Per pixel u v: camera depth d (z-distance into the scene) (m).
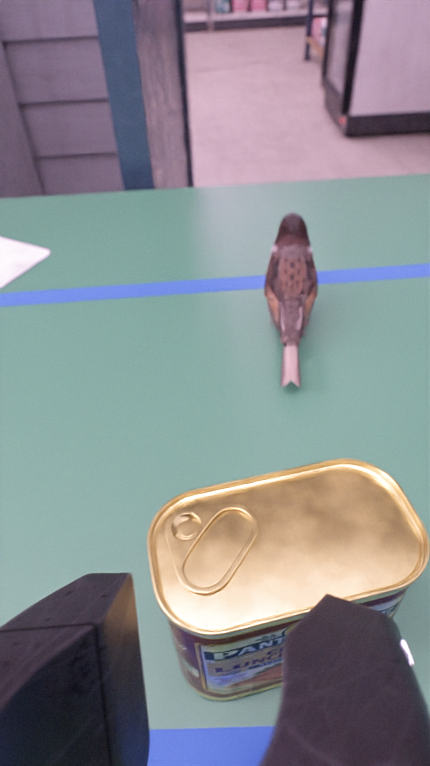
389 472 0.309
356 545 0.189
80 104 1.480
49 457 0.329
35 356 0.404
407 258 0.485
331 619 0.111
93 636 0.108
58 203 0.611
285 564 0.185
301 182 0.624
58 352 0.406
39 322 0.437
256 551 0.189
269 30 5.215
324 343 0.399
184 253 0.511
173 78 1.098
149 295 0.459
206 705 0.224
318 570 0.182
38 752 0.095
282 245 0.379
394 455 0.318
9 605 0.260
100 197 0.618
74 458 0.327
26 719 0.091
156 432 0.340
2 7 1.314
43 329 0.429
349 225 0.538
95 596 0.122
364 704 0.084
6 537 0.288
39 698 0.095
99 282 0.479
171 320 0.430
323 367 0.379
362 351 0.390
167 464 0.320
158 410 0.355
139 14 0.580
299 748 0.075
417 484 0.301
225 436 0.335
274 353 0.393
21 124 1.414
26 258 0.515
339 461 0.214
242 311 0.435
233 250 0.511
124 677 0.126
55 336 0.421
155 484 0.310
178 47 1.249
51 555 0.279
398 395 0.355
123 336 0.417
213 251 0.511
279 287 0.374
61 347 0.411
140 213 0.581
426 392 0.356
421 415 0.341
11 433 0.345
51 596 0.122
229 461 0.320
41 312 0.447
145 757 0.146
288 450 0.324
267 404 0.354
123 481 0.313
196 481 0.310
